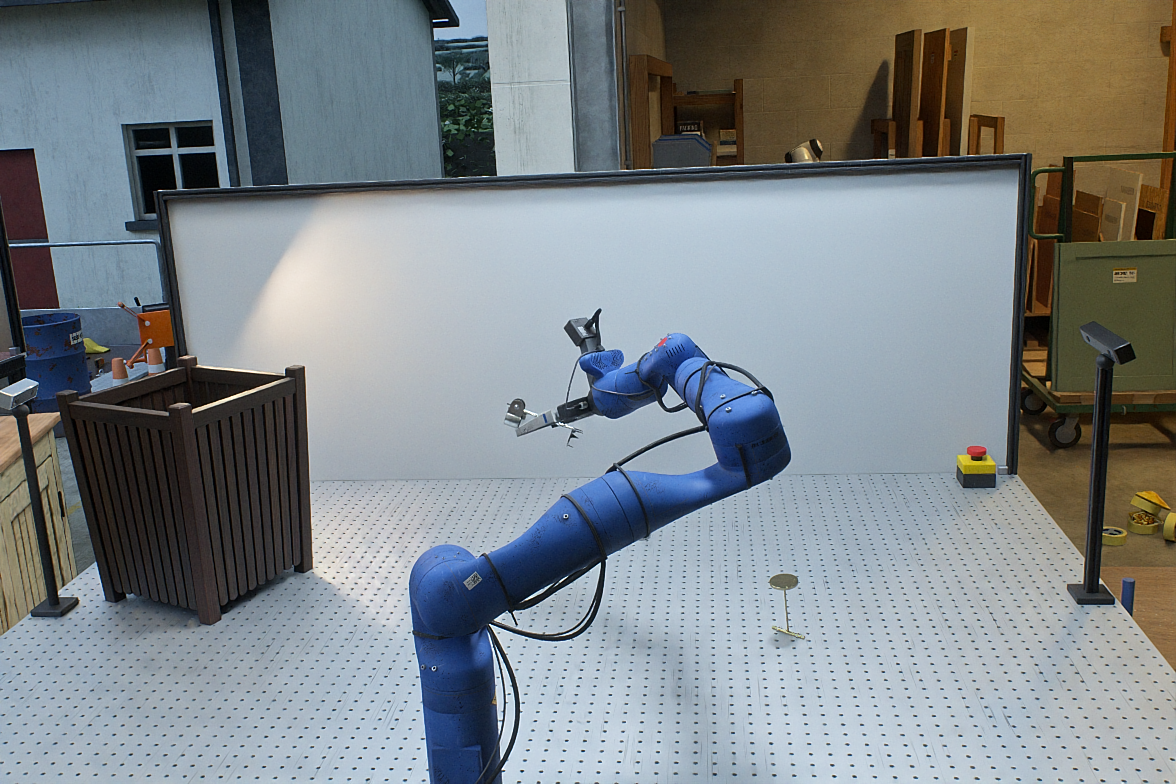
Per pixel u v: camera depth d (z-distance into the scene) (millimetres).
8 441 2633
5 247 4422
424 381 2657
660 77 6668
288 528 2157
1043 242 7711
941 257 2466
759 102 7890
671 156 4578
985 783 1450
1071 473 5204
